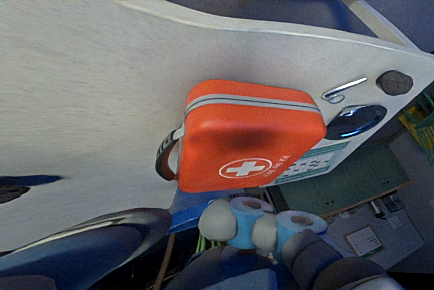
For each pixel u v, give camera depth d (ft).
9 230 0.984
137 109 0.585
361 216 9.946
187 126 0.516
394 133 11.306
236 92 0.642
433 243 10.076
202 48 0.505
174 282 0.213
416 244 10.166
